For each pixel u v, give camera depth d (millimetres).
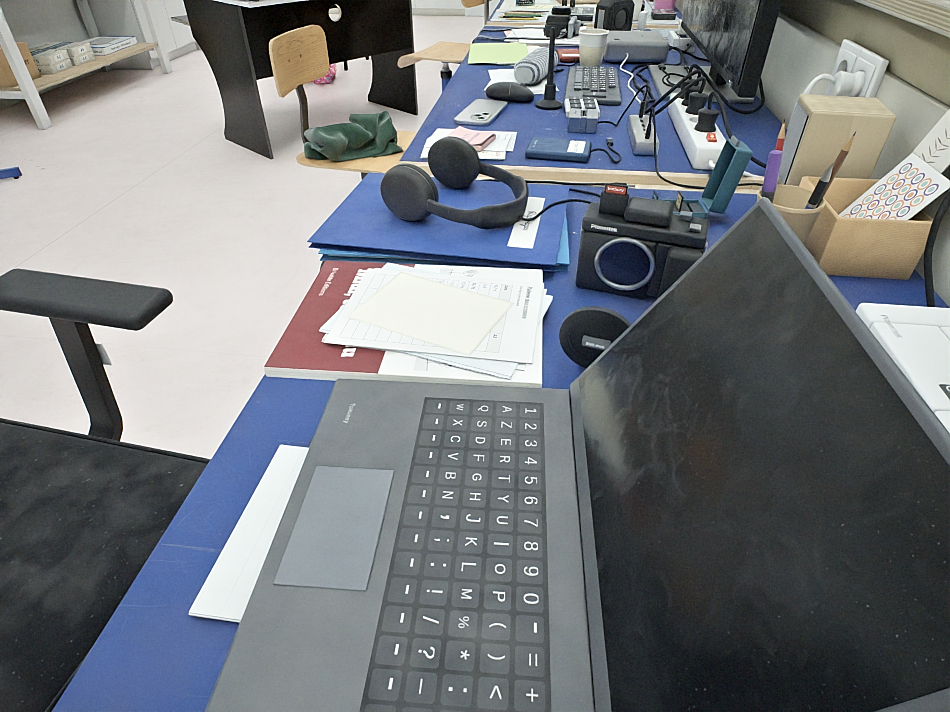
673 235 613
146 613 386
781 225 371
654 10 2180
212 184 2891
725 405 338
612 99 1286
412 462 459
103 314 710
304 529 410
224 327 1939
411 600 370
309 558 392
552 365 585
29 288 752
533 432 484
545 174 997
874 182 763
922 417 237
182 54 5174
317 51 1968
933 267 704
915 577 212
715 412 343
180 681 352
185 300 2069
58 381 1729
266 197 2764
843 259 704
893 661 205
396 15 3344
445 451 468
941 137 691
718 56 1238
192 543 427
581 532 404
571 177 995
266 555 398
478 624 357
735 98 1295
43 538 703
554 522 415
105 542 688
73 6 4442
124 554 680
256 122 3077
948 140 680
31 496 745
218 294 2099
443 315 623
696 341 391
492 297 650
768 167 665
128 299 730
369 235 764
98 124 3651
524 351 574
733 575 279
